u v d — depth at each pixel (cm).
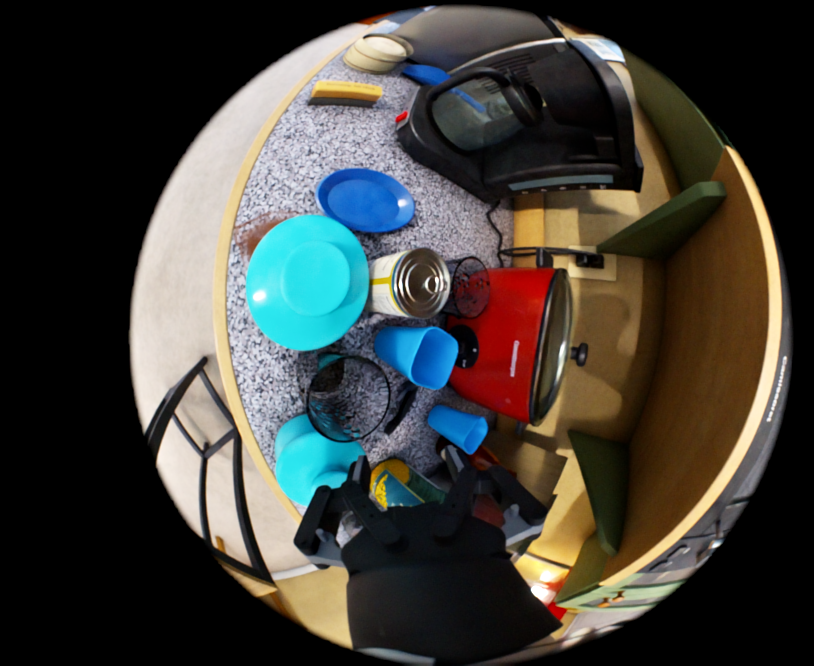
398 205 24.3
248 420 13.1
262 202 11.0
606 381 43.2
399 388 31.0
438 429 34.5
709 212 7.2
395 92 15.8
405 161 23.3
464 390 36.1
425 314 20.2
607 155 15.2
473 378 33.0
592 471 32.2
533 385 26.1
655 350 34.3
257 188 9.7
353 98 11.1
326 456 15.1
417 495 23.0
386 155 20.6
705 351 12.8
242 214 9.5
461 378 34.9
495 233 45.6
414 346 20.1
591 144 17.6
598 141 13.3
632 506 18.0
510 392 29.1
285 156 10.5
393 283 16.6
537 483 35.9
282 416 16.8
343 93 9.1
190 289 29.0
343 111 12.4
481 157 30.0
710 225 8.4
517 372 27.5
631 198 31.5
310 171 13.9
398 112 18.5
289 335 12.4
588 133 17.0
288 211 13.9
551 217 47.0
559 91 9.1
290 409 17.7
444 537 6.1
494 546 5.9
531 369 26.3
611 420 42.2
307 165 13.3
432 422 35.6
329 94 8.0
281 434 14.7
